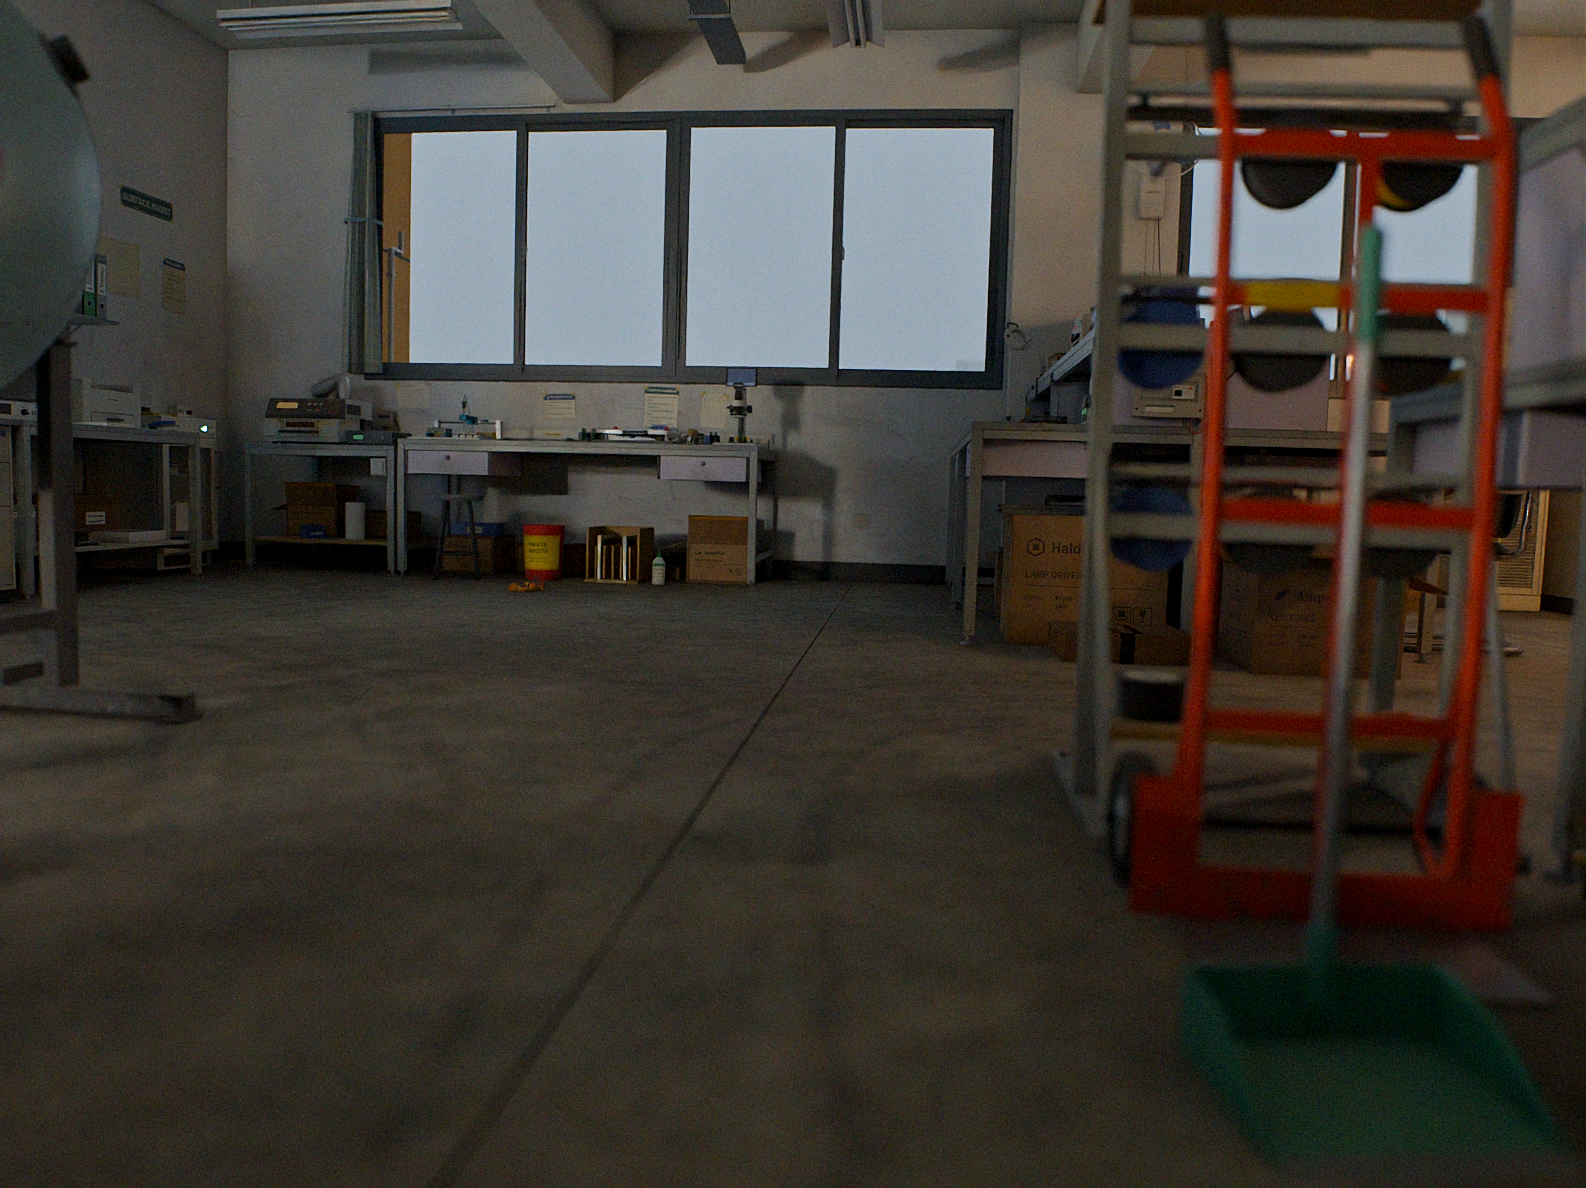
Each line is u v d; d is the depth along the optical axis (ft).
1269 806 6.700
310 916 4.613
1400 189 6.183
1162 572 13.398
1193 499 13.085
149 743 7.445
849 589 20.569
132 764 6.893
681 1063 3.537
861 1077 3.481
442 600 16.818
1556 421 6.136
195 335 22.320
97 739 7.499
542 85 22.161
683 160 22.027
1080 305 21.051
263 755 7.242
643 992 4.032
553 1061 3.521
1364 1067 3.552
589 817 6.141
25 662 8.485
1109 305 6.279
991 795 6.817
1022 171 20.944
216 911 4.620
